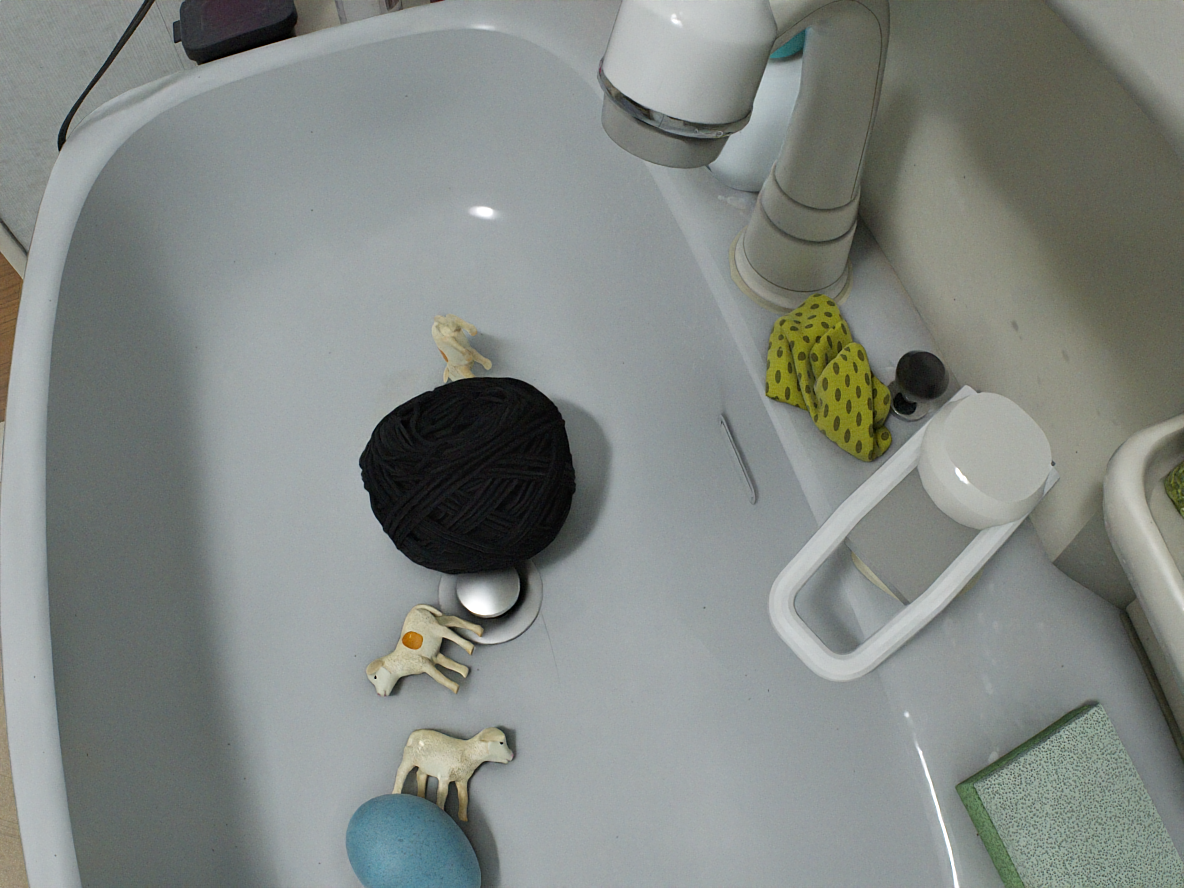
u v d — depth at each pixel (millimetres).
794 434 397
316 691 479
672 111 234
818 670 293
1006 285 349
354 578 513
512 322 597
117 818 342
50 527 377
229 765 439
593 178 550
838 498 381
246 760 448
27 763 315
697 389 480
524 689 484
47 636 347
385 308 601
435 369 582
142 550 455
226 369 571
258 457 547
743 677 464
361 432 559
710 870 432
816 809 409
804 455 392
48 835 302
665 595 504
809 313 397
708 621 487
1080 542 343
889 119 399
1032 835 286
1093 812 289
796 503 396
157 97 510
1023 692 338
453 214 620
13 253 874
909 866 331
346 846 401
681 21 216
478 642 495
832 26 268
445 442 442
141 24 714
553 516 467
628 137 249
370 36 535
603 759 465
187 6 560
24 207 836
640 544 520
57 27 676
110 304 493
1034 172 308
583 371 574
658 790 456
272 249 598
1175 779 317
